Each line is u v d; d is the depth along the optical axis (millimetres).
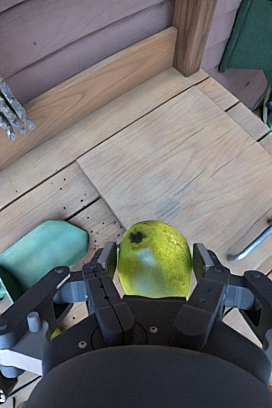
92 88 452
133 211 407
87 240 402
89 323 92
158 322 91
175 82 531
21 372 89
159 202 411
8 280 365
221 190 413
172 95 518
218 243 381
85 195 443
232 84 987
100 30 425
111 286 108
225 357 72
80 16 370
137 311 99
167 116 474
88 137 489
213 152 440
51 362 73
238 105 501
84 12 369
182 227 393
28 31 341
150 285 149
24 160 477
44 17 339
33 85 429
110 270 155
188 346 75
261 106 1563
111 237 413
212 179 421
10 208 441
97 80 443
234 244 379
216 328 86
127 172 434
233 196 408
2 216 436
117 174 434
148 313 97
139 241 158
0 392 283
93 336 85
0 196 451
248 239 381
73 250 404
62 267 134
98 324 91
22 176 464
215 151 441
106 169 438
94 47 445
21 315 95
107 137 486
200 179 422
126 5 400
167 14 480
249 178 419
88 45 435
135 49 438
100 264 139
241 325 353
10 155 455
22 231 424
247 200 404
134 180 428
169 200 411
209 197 410
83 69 468
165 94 520
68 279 131
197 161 435
